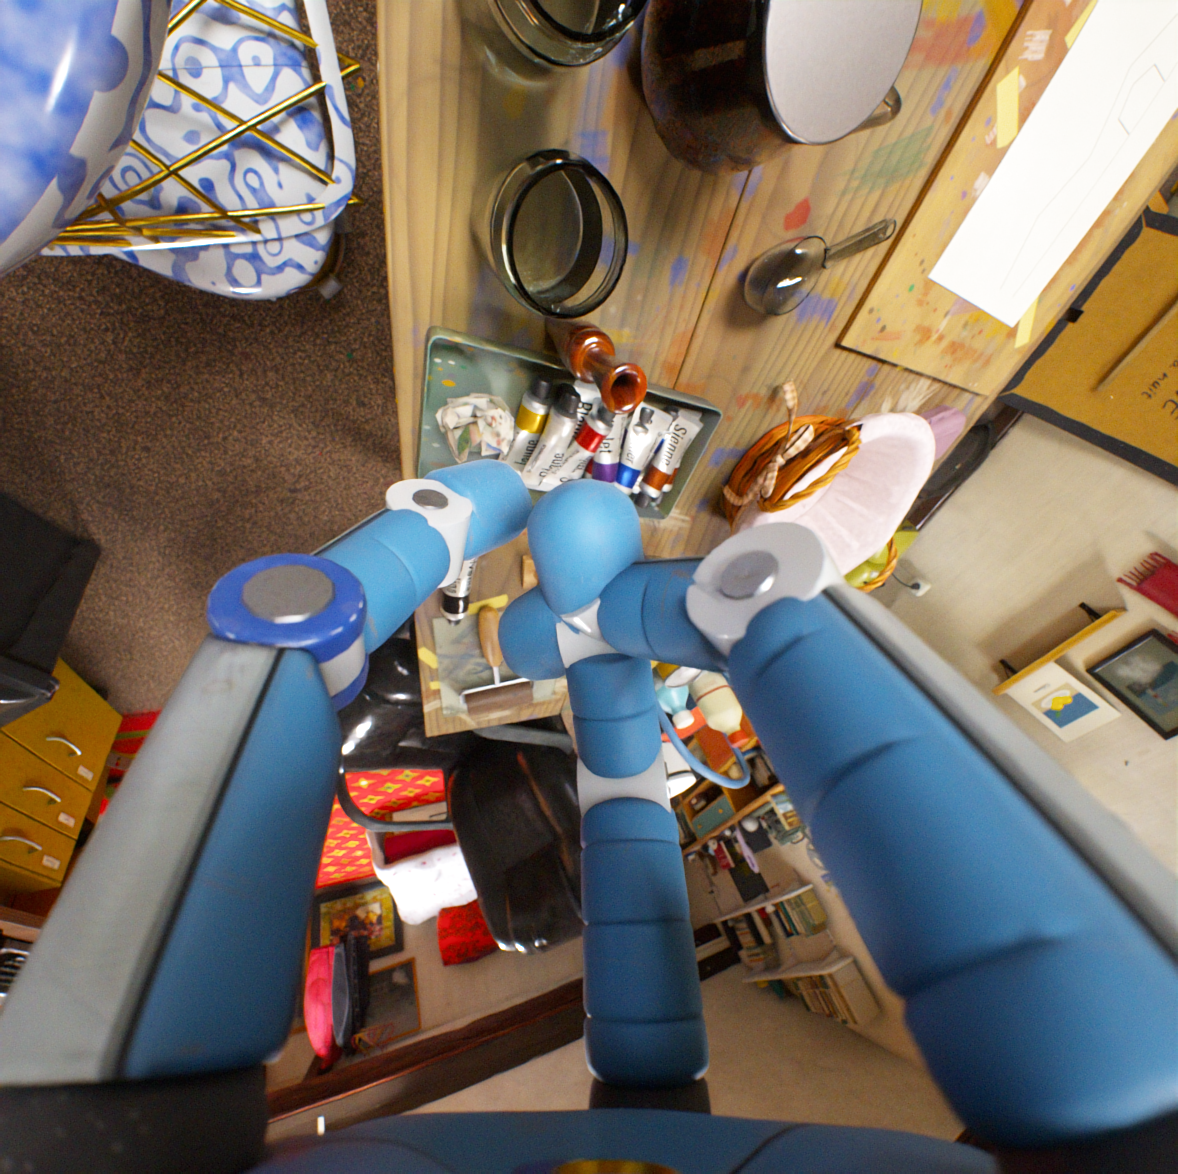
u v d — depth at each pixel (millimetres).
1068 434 1498
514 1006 3140
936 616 1992
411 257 266
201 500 1010
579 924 957
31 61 111
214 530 1074
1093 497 1452
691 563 60
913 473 442
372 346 894
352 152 510
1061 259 394
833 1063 2322
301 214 538
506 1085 2641
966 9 241
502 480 91
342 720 971
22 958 890
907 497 468
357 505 1152
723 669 57
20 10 101
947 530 1917
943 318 410
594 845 76
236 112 458
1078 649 1526
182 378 824
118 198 410
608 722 79
